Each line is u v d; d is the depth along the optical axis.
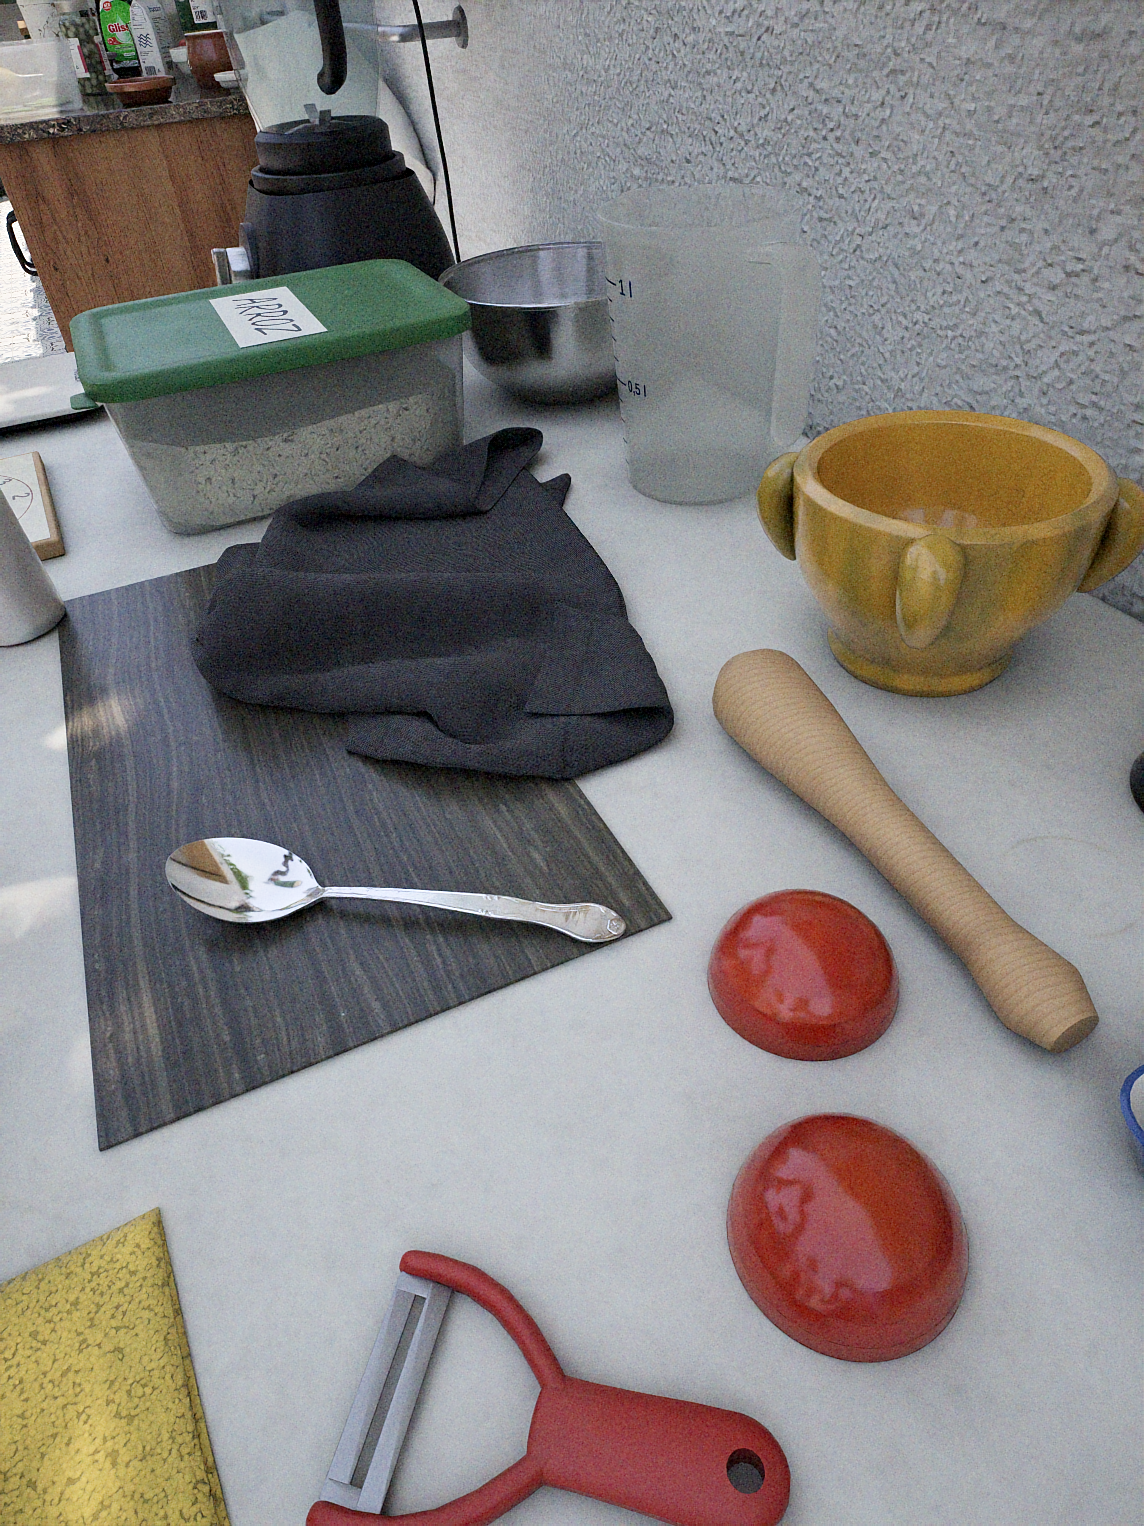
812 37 0.608
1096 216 0.474
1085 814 0.398
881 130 0.581
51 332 3.833
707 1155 0.297
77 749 0.473
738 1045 0.326
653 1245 0.278
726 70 0.693
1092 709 0.449
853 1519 0.227
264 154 0.845
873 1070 0.315
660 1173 0.294
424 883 0.389
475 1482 0.237
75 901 0.398
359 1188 0.296
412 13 1.207
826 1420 0.243
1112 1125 0.296
